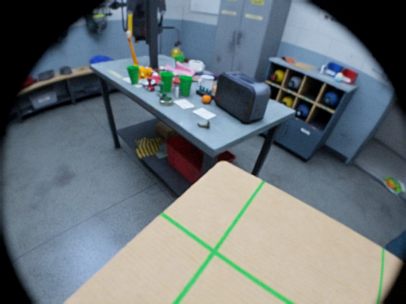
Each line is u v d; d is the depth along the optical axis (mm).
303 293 416
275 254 481
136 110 2634
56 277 1049
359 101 1915
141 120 2452
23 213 1303
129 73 1043
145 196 1592
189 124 837
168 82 1010
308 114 1989
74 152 1868
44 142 1928
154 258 437
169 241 472
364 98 1859
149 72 1198
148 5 1048
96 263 1159
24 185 1488
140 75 1155
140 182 1695
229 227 521
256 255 474
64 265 1111
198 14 2863
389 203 1938
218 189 617
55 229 1268
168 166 1567
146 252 444
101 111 2521
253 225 536
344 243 526
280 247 497
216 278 423
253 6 1851
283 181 1949
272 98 2362
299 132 2063
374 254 507
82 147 1938
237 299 396
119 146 1988
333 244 520
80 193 1523
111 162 1829
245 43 2171
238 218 546
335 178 2110
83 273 1101
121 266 413
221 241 489
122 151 1966
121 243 1281
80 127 2197
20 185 1480
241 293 406
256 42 2068
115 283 386
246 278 430
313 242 519
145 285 393
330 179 2083
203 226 514
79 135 2081
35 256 1105
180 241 475
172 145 1527
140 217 1446
